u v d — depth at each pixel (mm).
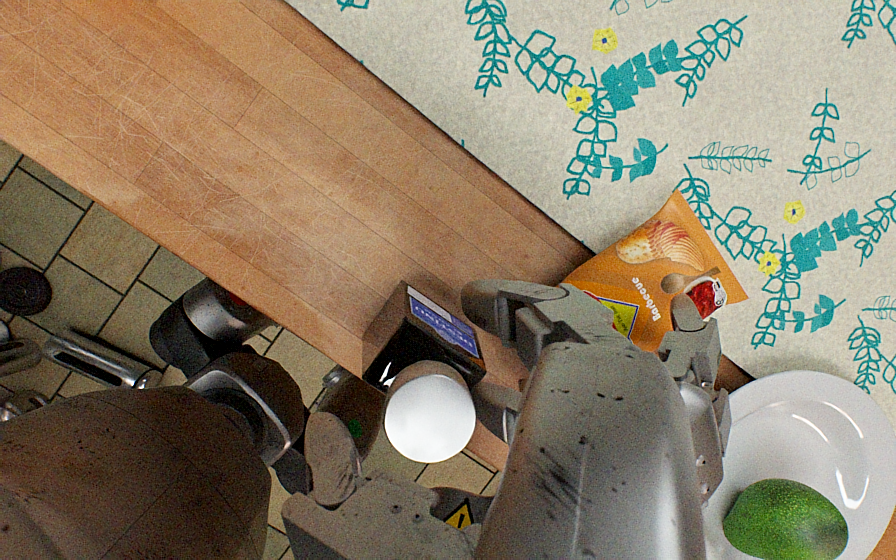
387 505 101
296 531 99
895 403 395
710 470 214
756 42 342
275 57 311
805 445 386
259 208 322
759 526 332
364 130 323
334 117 320
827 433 381
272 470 1222
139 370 1092
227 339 493
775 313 372
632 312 309
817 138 357
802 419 379
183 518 242
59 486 197
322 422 141
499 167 333
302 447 495
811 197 363
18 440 206
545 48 326
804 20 344
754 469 383
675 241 311
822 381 353
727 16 338
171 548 222
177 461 270
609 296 309
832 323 379
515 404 183
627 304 308
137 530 212
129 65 302
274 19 308
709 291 317
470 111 326
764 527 328
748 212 358
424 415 168
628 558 62
